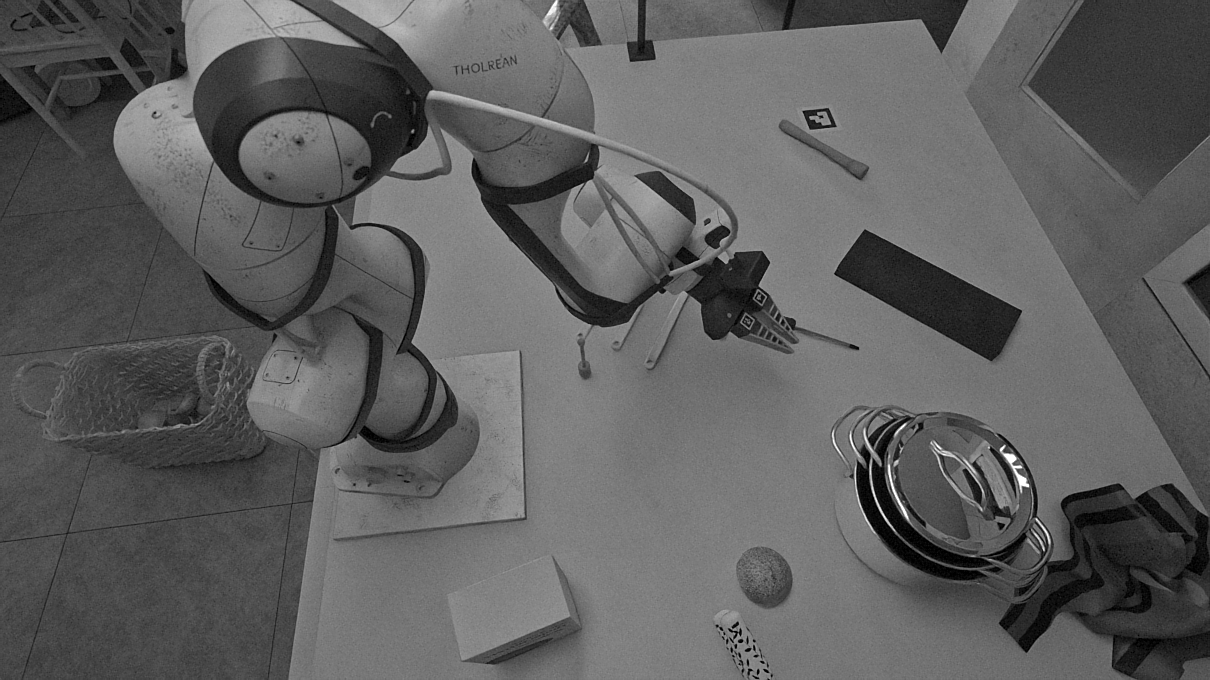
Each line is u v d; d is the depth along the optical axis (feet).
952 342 3.376
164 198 1.318
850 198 3.904
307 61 1.063
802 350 3.365
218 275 1.546
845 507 2.759
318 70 1.067
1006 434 3.108
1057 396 3.207
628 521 2.922
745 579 2.701
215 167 1.301
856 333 3.413
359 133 1.141
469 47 1.281
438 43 1.254
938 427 2.530
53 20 6.889
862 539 2.661
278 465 5.816
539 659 2.638
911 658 2.618
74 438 4.884
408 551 2.868
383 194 3.980
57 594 5.274
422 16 1.234
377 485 2.947
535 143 1.520
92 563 5.397
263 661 4.995
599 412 3.201
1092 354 3.326
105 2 6.137
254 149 1.077
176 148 1.262
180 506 5.636
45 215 7.418
